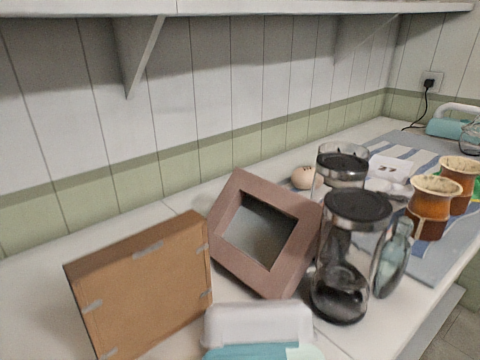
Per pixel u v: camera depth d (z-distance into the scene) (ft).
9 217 2.221
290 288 1.793
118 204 2.747
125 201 2.781
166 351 1.624
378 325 1.738
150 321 1.552
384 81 5.064
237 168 2.323
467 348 4.708
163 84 2.614
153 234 1.447
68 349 1.644
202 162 3.197
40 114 2.116
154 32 1.813
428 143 4.091
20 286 2.044
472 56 4.199
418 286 1.984
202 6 1.659
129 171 2.701
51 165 2.276
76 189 2.458
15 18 1.861
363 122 5.101
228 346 1.450
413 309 1.830
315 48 3.686
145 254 1.378
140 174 2.782
